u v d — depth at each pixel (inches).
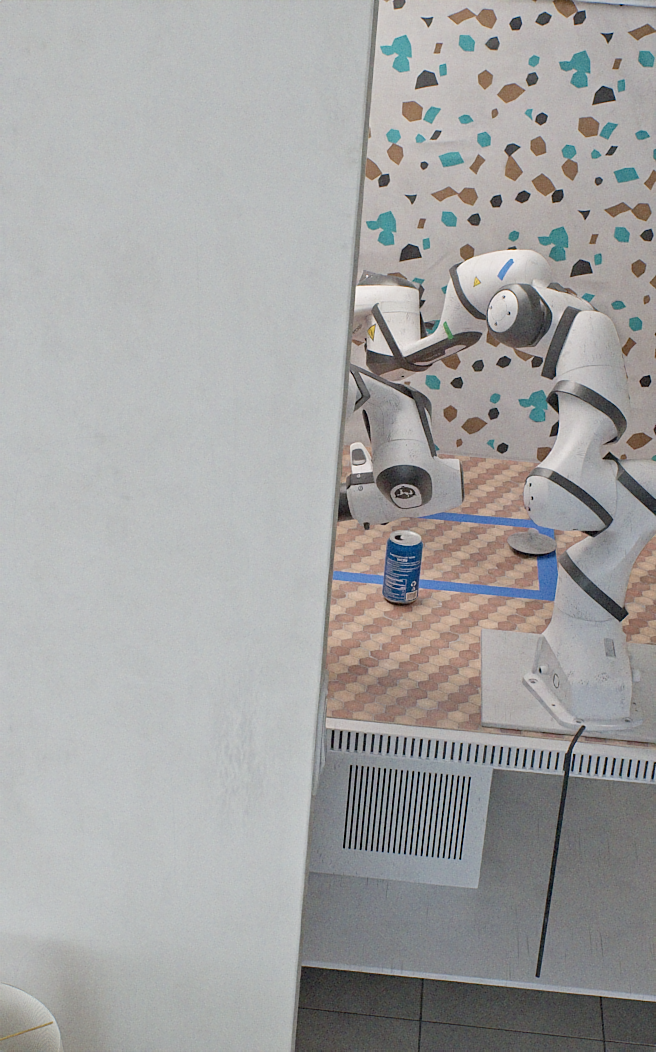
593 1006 141.21
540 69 145.42
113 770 80.42
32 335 72.73
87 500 75.39
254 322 71.85
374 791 135.05
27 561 76.69
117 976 84.80
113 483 75.00
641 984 129.32
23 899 83.47
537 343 121.39
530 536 142.84
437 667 125.69
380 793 135.08
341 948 130.44
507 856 141.84
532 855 142.20
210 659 77.90
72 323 72.41
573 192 149.13
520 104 146.60
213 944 83.70
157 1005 85.29
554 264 151.59
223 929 83.33
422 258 152.08
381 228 151.29
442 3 143.88
